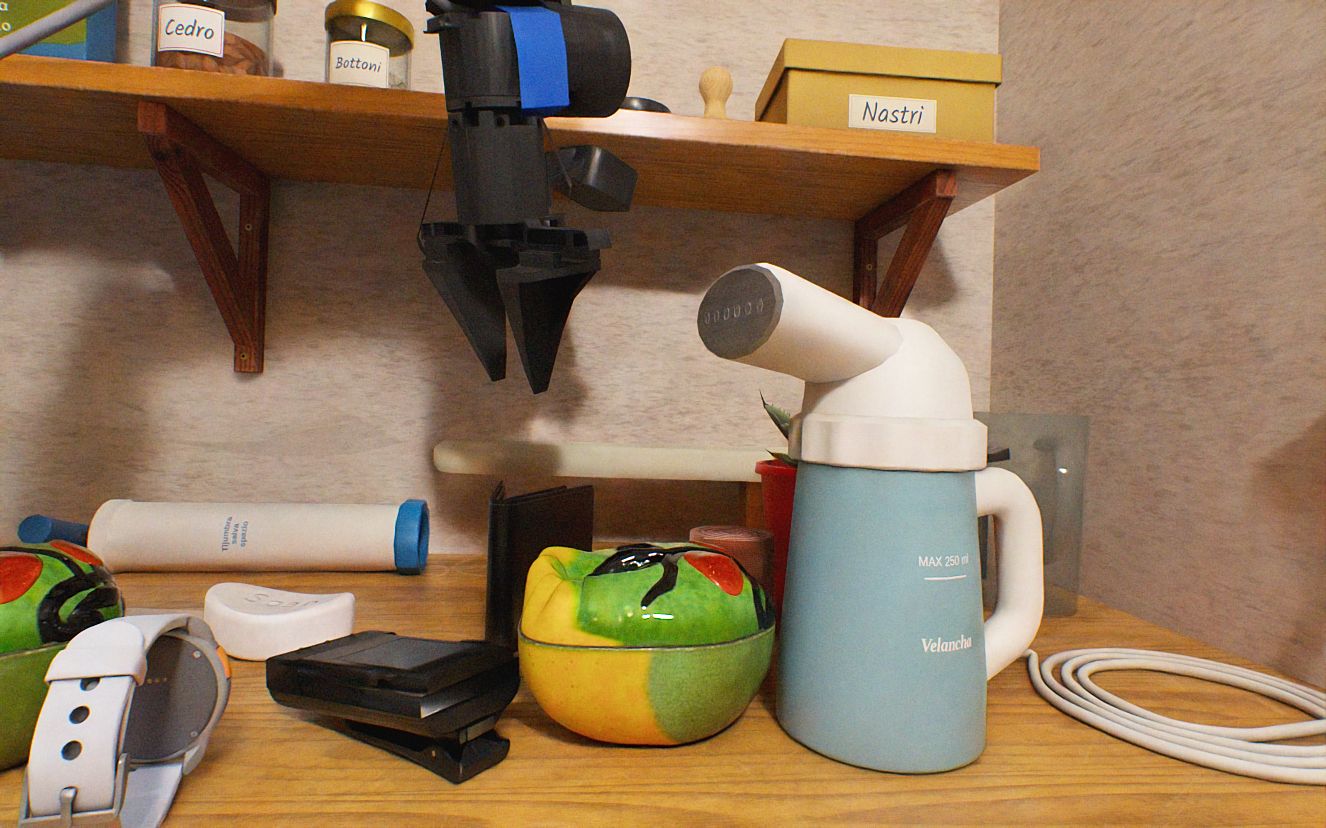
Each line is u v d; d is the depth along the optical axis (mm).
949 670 324
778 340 311
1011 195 801
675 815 283
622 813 283
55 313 703
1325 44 464
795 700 348
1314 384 465
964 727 327
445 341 751
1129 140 630
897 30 820
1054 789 313
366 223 742
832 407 346
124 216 712
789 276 309
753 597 342
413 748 314
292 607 442
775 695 405
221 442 722
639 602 320
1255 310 507
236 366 704
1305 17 478
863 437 333
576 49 438
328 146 628
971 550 339
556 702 316
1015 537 396
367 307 741
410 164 668
